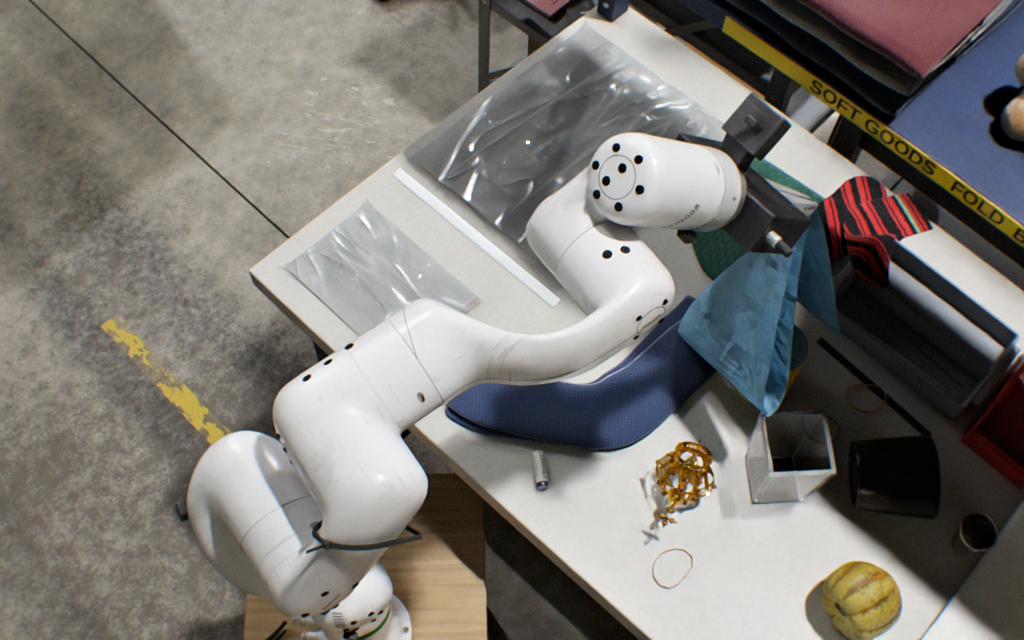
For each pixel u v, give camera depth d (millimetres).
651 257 883
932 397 1426
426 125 2767
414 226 1545
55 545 2204
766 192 986
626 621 1300
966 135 1026
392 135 2748
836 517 1359
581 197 889
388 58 2872
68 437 2322
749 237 952
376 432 842
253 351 2442
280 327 2474
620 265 869
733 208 937
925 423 1427
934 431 1421
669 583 1312
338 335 1457
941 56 971
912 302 1512
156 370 2410
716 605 1300
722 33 1992
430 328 861
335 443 829
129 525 2234
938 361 1468
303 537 884
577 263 885
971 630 1279
